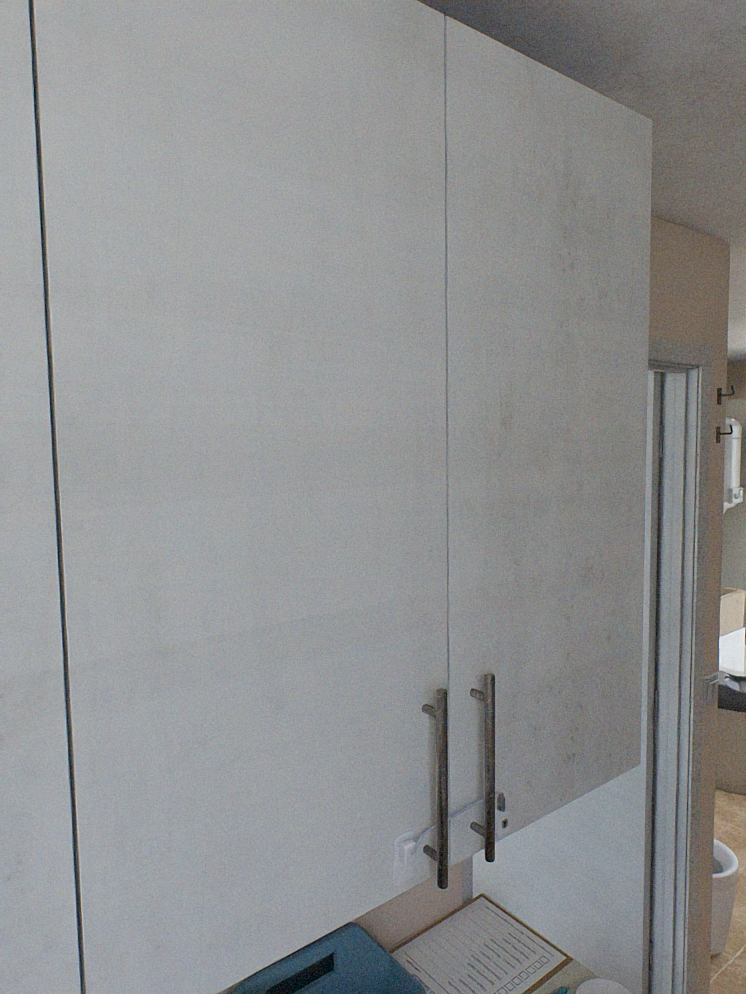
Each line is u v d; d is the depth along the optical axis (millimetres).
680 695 1913
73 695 548
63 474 534
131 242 556
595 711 998
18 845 529
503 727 874
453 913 1334
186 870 617
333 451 689
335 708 709
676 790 1932
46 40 510
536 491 887
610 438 982
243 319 620
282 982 1085
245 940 658
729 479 4185
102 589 557
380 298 714
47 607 532
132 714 578
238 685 638
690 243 1759
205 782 623
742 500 4259
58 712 542
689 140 1231
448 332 777
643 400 1029
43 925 544
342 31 667
